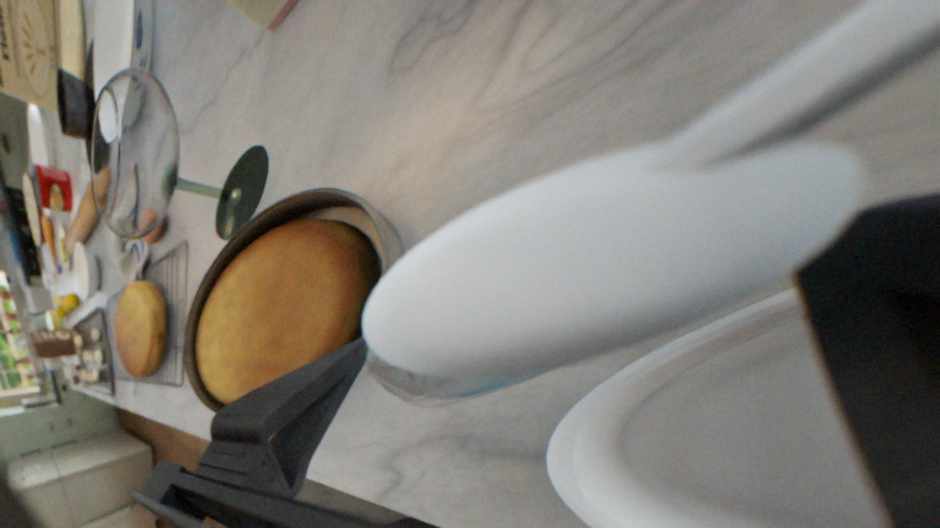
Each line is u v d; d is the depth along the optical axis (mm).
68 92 440
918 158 103
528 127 148
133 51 323
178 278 417
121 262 488
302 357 239
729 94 118
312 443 87
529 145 149
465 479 198
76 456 2478
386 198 195
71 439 2989
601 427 119
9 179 1868
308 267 215
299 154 234
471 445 190
